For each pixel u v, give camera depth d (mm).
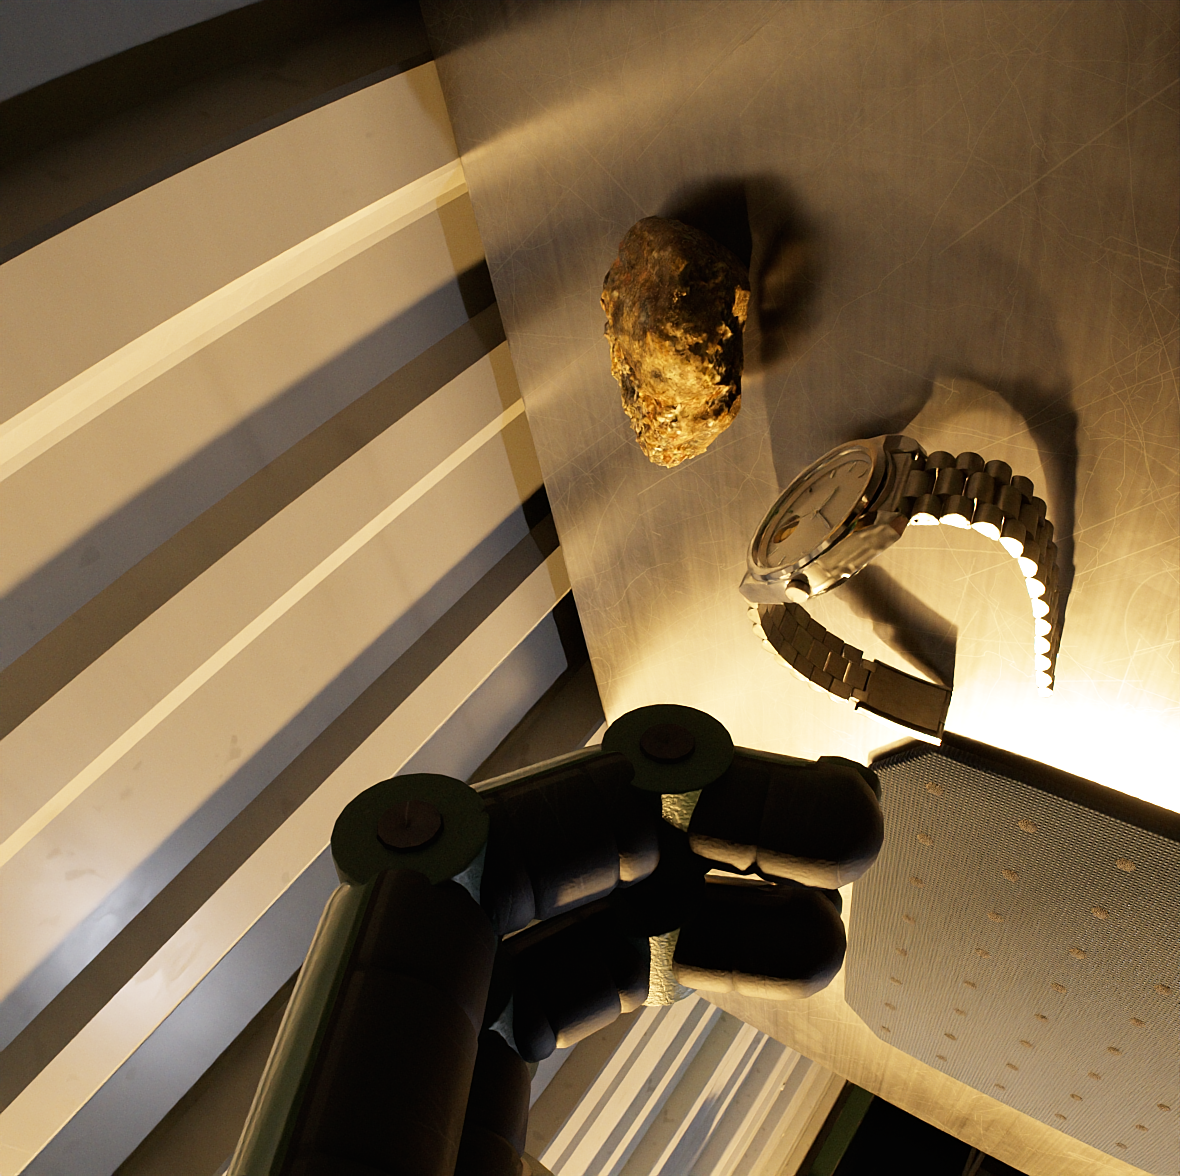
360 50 202
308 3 198
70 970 226
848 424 207
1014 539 169
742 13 157
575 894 75
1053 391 170
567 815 74
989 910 291
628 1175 691
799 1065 1203
